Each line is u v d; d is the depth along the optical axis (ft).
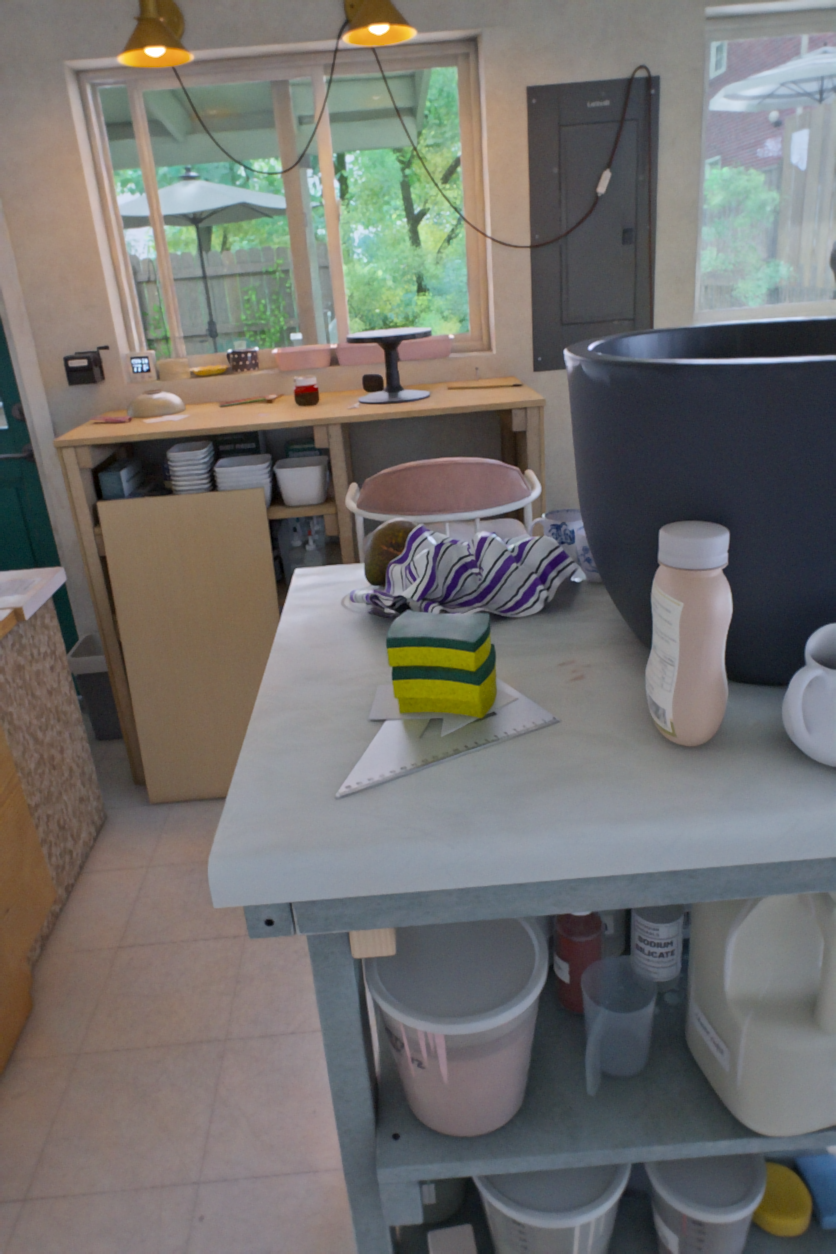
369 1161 2.760
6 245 8.662
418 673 2.495
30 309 8.932
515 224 8.851
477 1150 2.622
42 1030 6.101
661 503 2.396
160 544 8.021
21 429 9.807
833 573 2.275
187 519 7.973
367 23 7.097
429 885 2.061
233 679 8.375
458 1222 3.240
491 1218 2.896
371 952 2.394
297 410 8.245
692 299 9.204
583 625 3.173
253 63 8.572
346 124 15.573
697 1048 2.797
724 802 2.103
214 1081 5.601
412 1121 2.727
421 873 2.047
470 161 9.075
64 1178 5.063
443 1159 2.604
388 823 2.130
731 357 3.191
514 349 9.307
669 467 2.333
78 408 9.320
